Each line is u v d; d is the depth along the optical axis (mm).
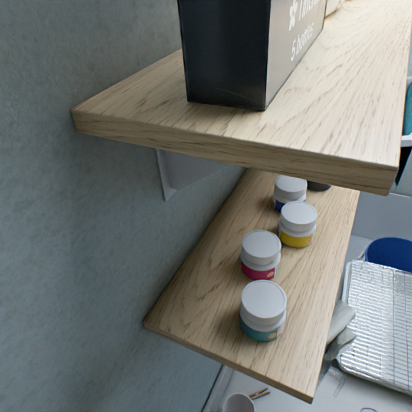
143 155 330
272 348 374
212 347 379
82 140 253
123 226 328
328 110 207
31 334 254
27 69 200
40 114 215
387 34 335
